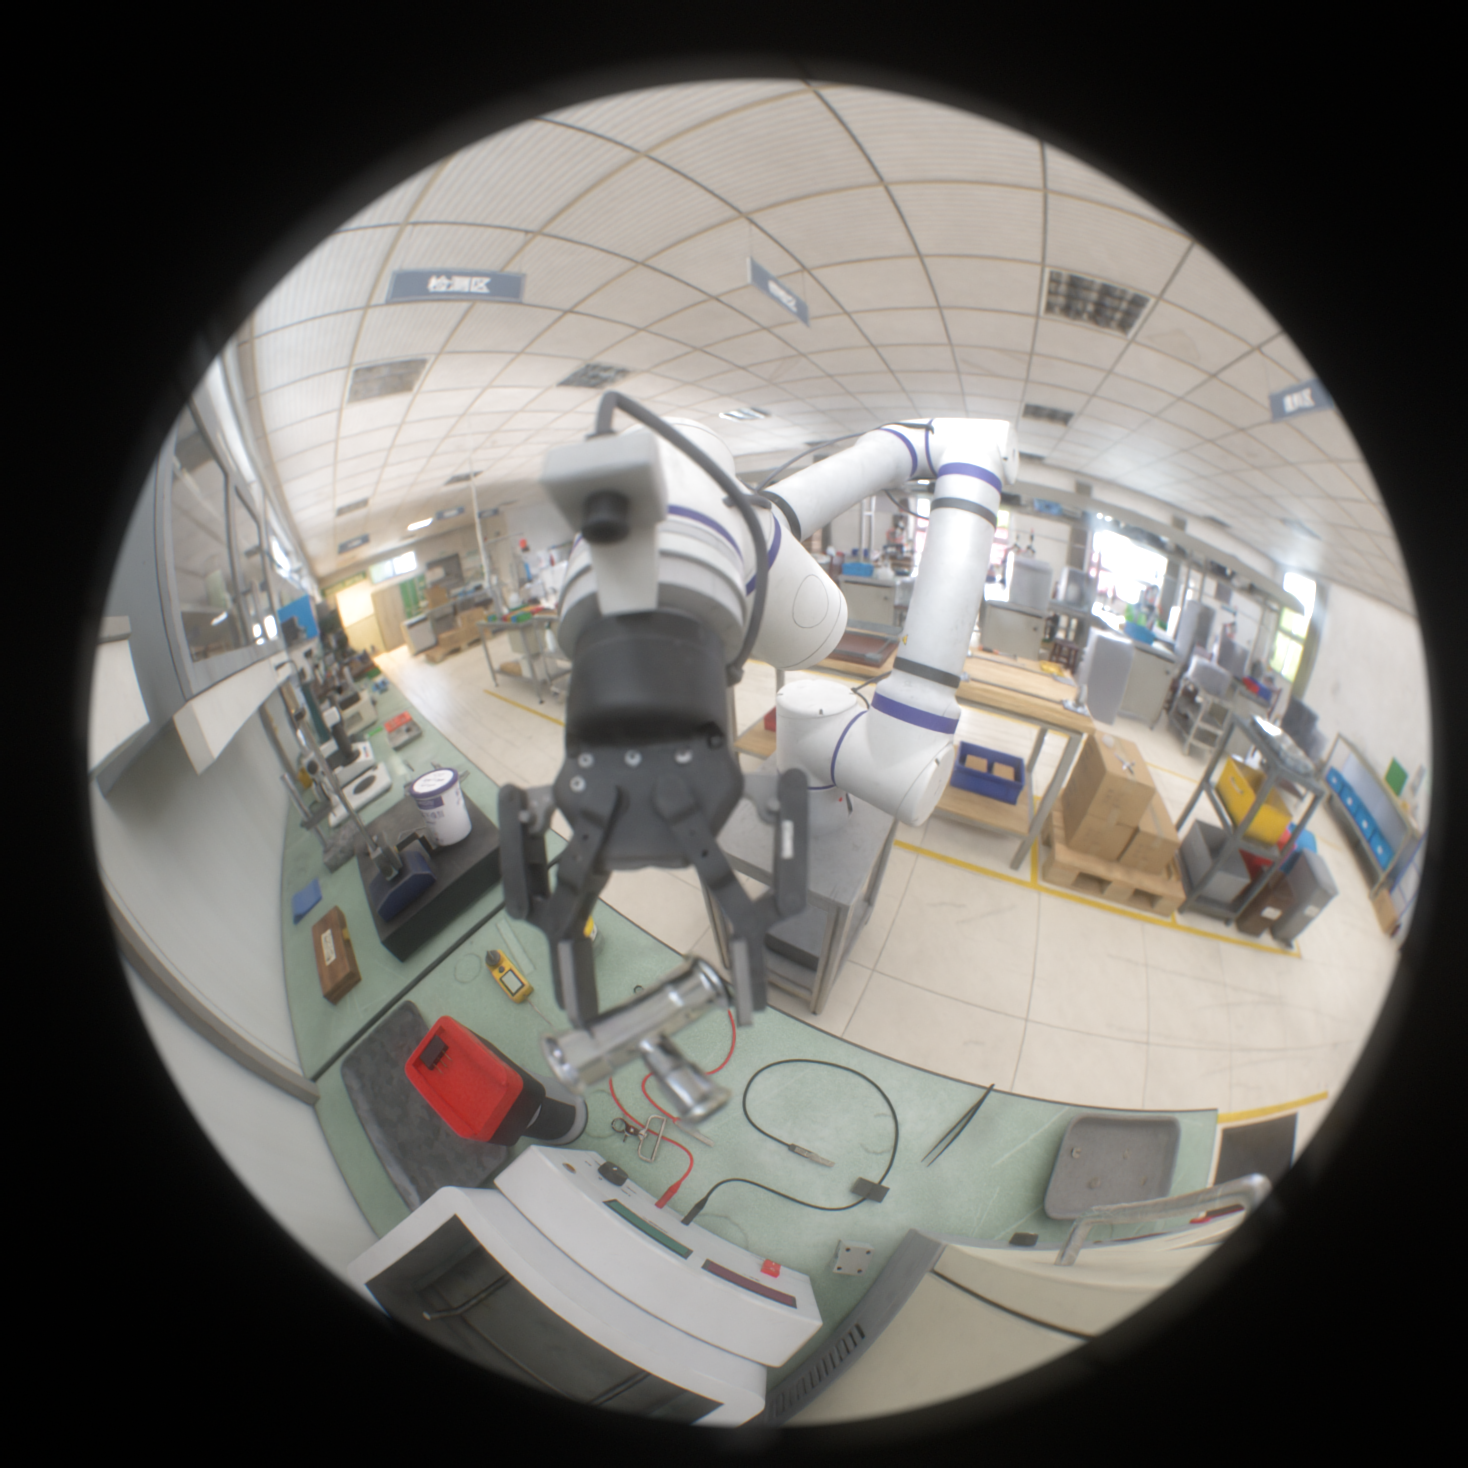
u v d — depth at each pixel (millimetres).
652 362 1955
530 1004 376
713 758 155
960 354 1550
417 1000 342
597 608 150
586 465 84
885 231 481
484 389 1533
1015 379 1652
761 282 748
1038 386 1614
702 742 157
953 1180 193
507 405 1987
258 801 454
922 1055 867
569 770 150
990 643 3055
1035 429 2607
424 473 2704
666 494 116
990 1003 966
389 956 387
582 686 140
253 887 286
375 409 954
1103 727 2445
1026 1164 179
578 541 158
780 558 240
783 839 146
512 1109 171
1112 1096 527
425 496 3621
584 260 586
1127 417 1354
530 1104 190
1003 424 383
